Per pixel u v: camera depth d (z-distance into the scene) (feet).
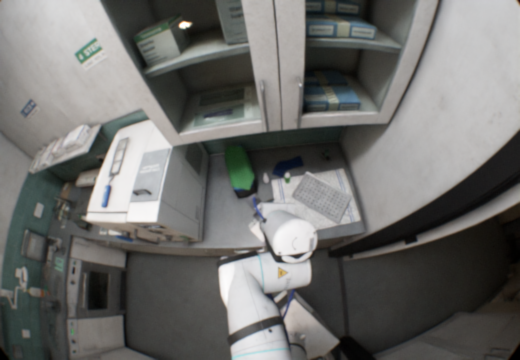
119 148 2.490
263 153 3.717
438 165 1.131
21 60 0.878
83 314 2.731
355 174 3.096
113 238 3.122
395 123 1.725
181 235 2.416
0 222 1.511
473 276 3.194
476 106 0.616
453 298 3.158
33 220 2.822
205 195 3.397
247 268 1.149
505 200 0.555
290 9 0.846
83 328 2.470
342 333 3.786
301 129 3.317
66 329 1.908
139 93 1.299
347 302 4.282
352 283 4.559
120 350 3.195
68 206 3.509
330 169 3.332
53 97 1.793
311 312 4.000
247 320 0.798
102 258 4.317
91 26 0.661
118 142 2.478
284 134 3.428
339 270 4.843
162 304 4.804
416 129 1.379
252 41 1.050
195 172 2.999
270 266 1.172
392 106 1.539
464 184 0.813
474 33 0.393
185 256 5.676
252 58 1.170
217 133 1.872
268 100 1.533
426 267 4.148
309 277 1.170
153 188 1.948
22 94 1.357
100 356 2.337
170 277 5.314
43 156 2.590
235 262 1.187
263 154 3.704
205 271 5.358
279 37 1.028
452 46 0.642
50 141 2.678
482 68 0.458
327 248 5.270
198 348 3.964
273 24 0.942
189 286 5.122
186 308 4.725
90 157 3.485
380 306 3.960
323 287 4.669
